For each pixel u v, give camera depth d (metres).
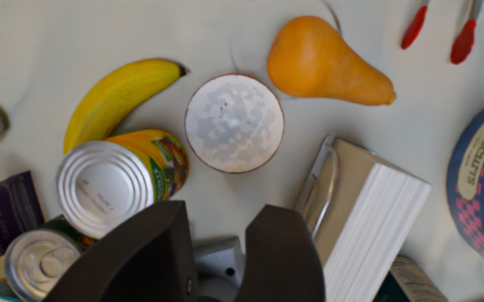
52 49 0.318
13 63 0.324
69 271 0.095
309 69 0.239
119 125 0.326
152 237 0.111
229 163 0.293
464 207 0.280
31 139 0.337
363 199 0.189
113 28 0.310
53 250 0.245
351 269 0.197
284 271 0.094
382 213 0.189
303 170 0.318
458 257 0.320
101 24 0.310
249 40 0.301
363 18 0.290
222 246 0.321
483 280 0.322
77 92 0.324
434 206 0.314
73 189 0.233
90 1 0.307
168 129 0.323
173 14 0.303
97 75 0.319
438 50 0.289
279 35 0.259
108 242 0.109
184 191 0.333
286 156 0.317
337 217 0.211
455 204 0.295
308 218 0.264
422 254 0.323
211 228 0.337
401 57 0.293
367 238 0.193
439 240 0.319
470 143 0.280
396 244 0.192
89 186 0.231
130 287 0.102
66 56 0.318
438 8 0.283
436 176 0.308
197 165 0.327
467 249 0.318
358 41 0.293
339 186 0.233
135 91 0.288
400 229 0.190
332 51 0.238
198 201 0.333
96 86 0.294
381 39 0.291
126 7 0.305
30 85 0.327
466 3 0.280
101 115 0.291
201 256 0.313
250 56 0.304
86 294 0.087
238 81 0.278
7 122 0.336
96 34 0.312
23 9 0.314
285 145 0.316
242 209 0.331
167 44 0.308
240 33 0.301
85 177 0.230
